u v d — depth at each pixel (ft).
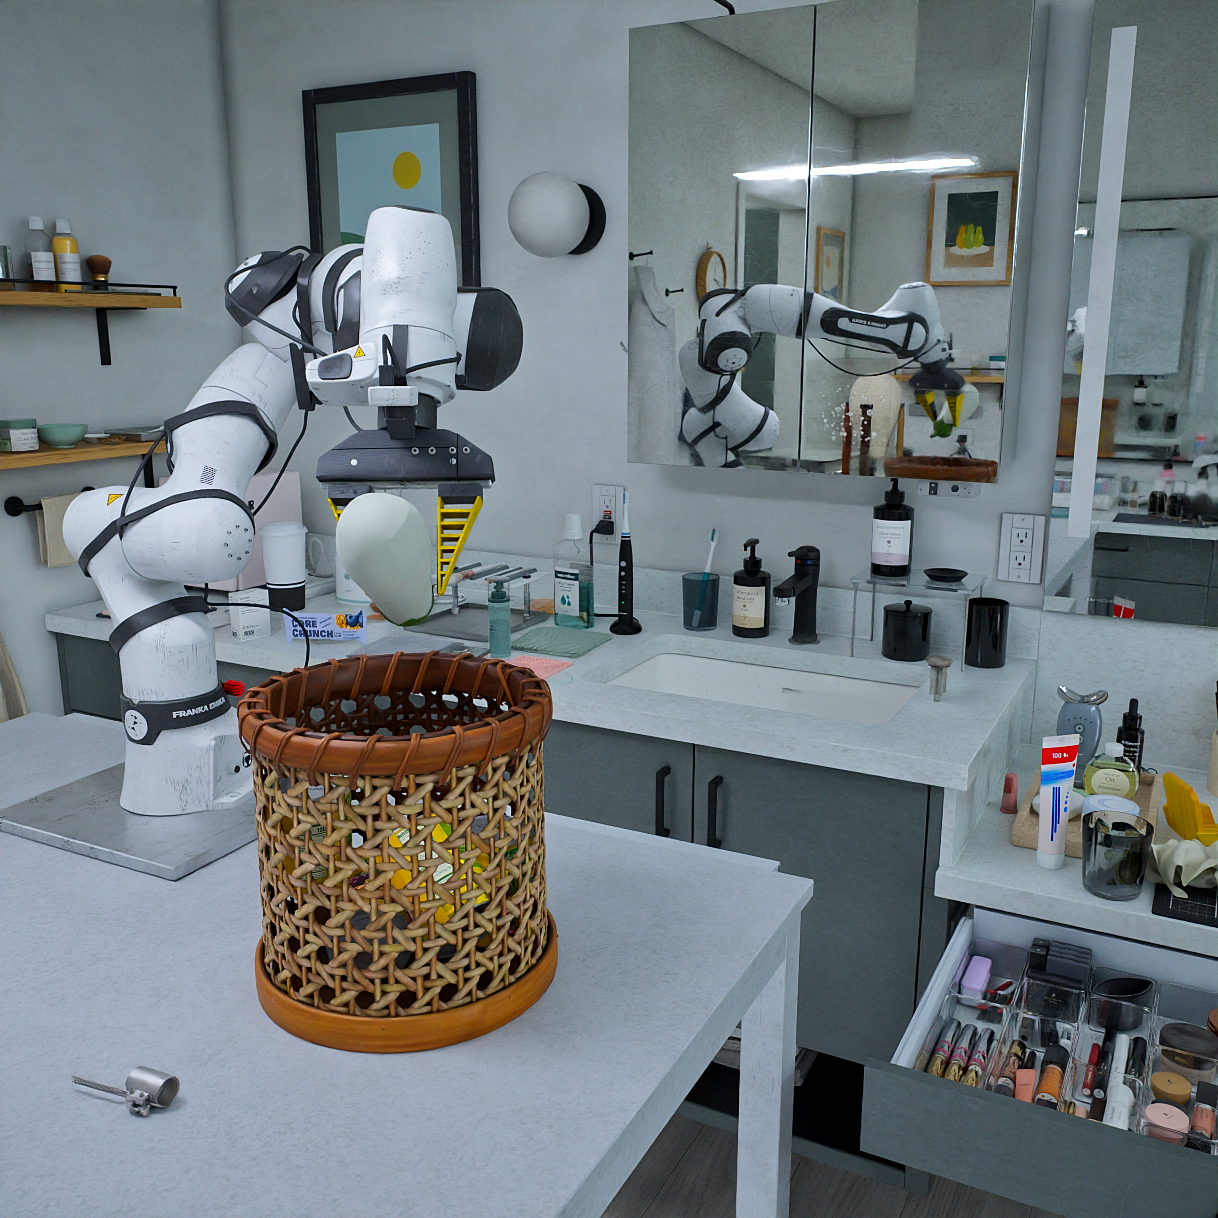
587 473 7.647
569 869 4.325
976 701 5.774
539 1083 3.096
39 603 7.521
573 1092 3.059
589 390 7.518
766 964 3.953
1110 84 5.737
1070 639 6.408
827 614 7.031
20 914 3.988
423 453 3.420
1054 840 5.070
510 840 3.311
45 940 3.818
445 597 8.011
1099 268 5.922
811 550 6.698
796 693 6.779
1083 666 6.405
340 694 3.773
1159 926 4.688
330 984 3.233
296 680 3.628
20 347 7.216
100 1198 2.684
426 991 3.243
